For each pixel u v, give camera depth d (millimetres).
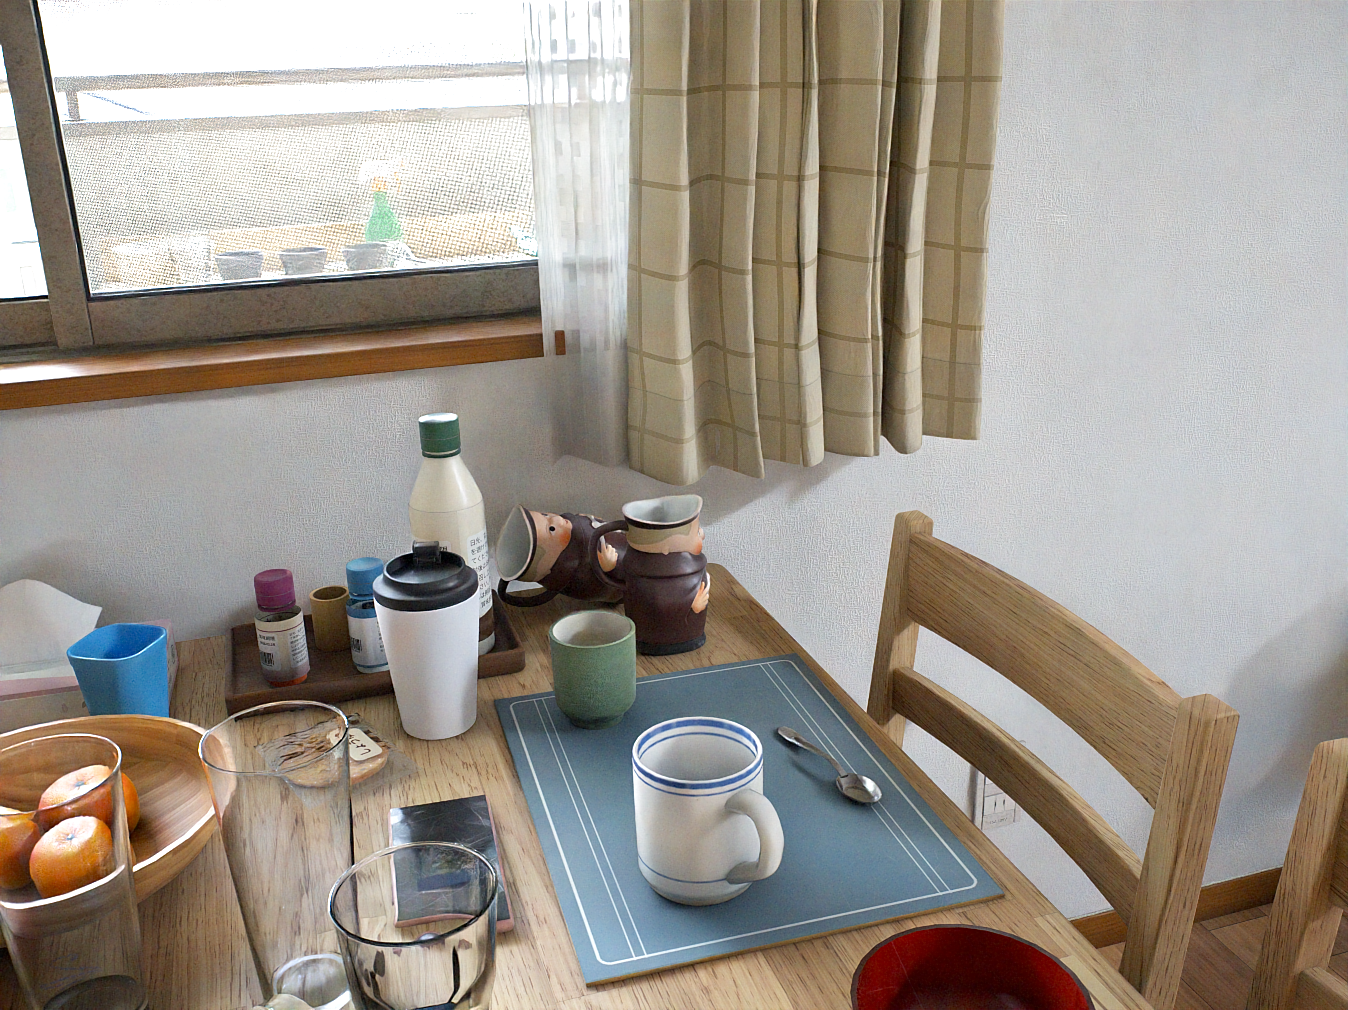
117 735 964
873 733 1036
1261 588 1750
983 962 693
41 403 1181
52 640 1095
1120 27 1424
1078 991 647
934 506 1545
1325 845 799
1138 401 1590
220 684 1152
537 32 1215
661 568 1150
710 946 790
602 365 1281
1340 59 1525
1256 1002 855
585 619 1071
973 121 1270
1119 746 957
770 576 1505
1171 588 1701
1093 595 1663
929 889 837
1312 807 809
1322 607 1797
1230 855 1897
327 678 1143
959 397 1383
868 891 837
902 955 689
